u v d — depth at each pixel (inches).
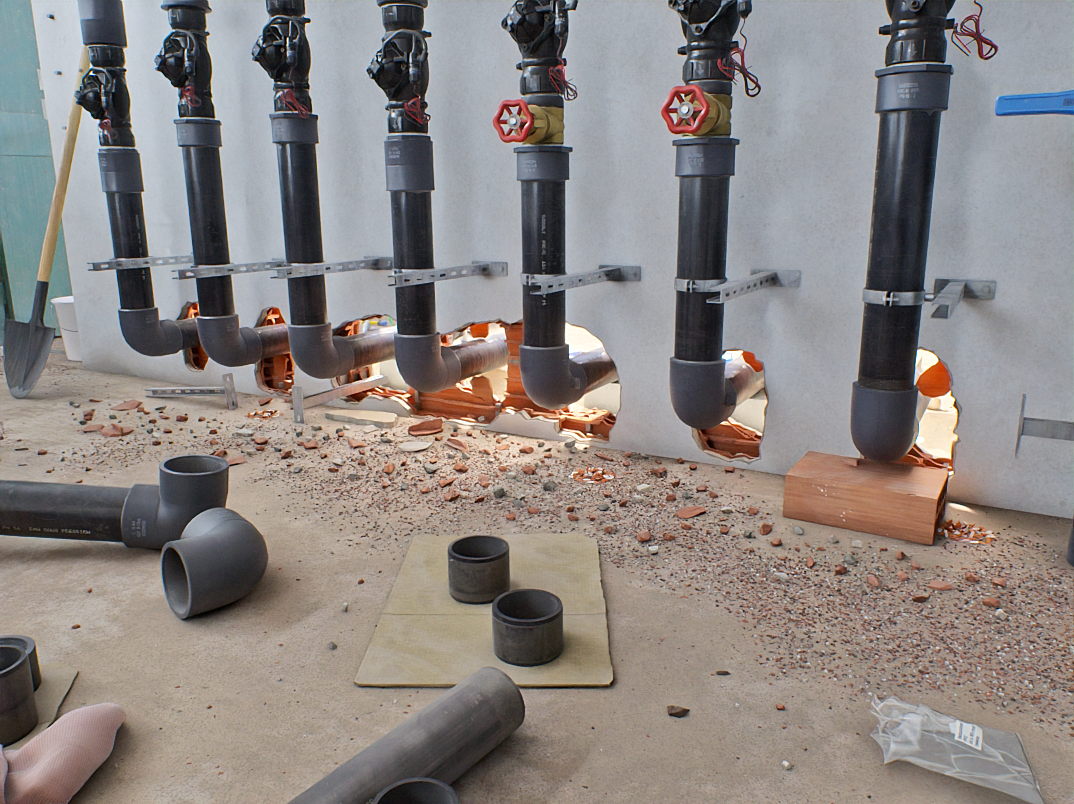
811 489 69.92
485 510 73.98
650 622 54.30
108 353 133.94
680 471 83.99
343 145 101.36
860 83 71.96
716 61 68.29
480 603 56.53
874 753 41.40
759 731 43.18
